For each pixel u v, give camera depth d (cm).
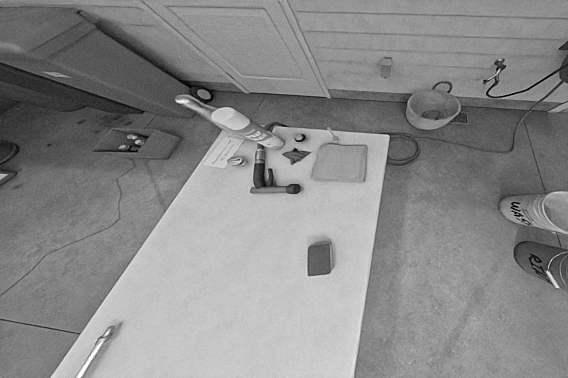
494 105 157.4
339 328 40.4
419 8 86.0
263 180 56.2
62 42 92.5
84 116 168.6
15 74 109.6
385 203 122.8
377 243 111.2
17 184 136.7
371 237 49.2
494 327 91.4
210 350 39.2
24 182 137.3
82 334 41.0
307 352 38.7
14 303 101.3
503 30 92.3
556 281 80.2
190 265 47.0
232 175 59.1
